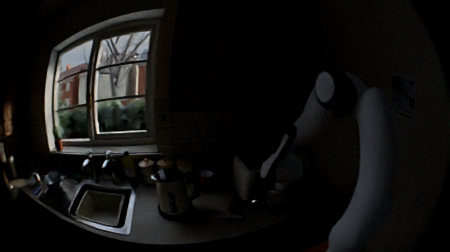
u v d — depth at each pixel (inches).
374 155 6.91
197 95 26.26
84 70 30.13
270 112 46.06
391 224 8.08
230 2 23.23
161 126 37.15
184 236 20.63
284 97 31.89
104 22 23.82
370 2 8.14
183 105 26.73
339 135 31.25
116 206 28.62
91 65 30.19
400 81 10.71
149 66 38.86
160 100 35.61
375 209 5.05
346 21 20.47
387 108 6.21
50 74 17.93
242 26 25.44
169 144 38.90
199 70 25.34
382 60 14.61
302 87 33.13
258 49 27.56
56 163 24.14
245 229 23.21
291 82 31.70
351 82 8.89
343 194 28.00
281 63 30.08
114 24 28.47
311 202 28.83
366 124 8.04
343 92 9.35
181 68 24.25
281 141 19.85
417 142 6.78
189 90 25.62
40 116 16.82
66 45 20.18
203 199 31.63
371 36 14.94
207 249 22.99
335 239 6.35
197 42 23.96
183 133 39.40
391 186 13.21
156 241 18.05
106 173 33.99
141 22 32.85
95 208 25.43
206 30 23.75
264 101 30.54
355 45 21.26
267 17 26.27
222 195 33.47
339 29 24.10
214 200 31.54
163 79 34.90
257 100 30.01
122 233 16.83
